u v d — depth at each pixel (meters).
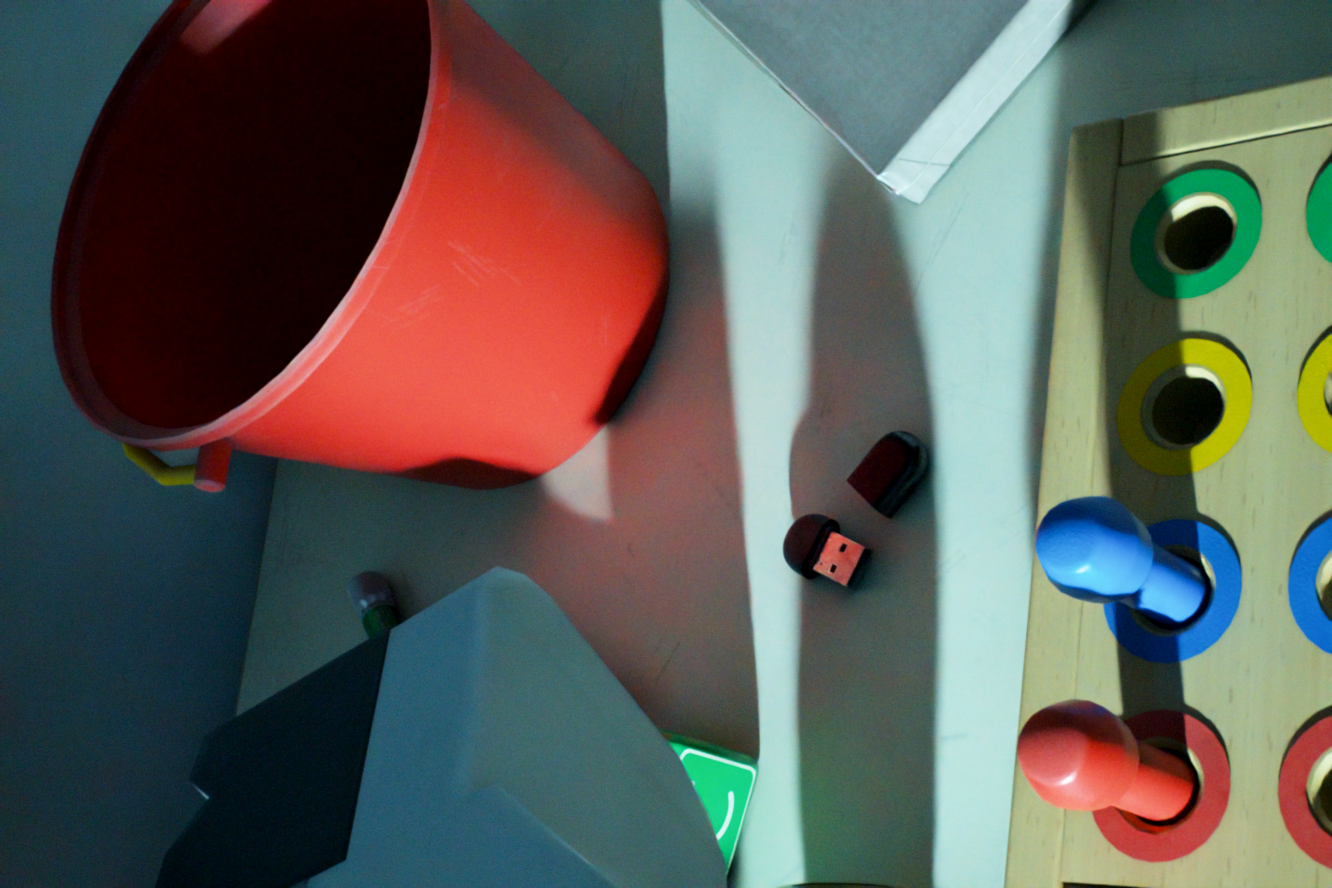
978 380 0.526
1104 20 0.538
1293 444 0.428
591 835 0.073
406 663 0.075
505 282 0.548
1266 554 0.424
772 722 0.533
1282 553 0.422
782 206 0.594
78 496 0.693
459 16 0.544
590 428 0.608
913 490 0.525
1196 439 0.470
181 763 0.708
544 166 0.558
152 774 0.698
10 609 0.665
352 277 0.676
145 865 0.690
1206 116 0.470
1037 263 0.526
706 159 0.622
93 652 0.687
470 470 0.604
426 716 0.070
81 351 0.594
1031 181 0.536
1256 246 0.450
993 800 0.482
